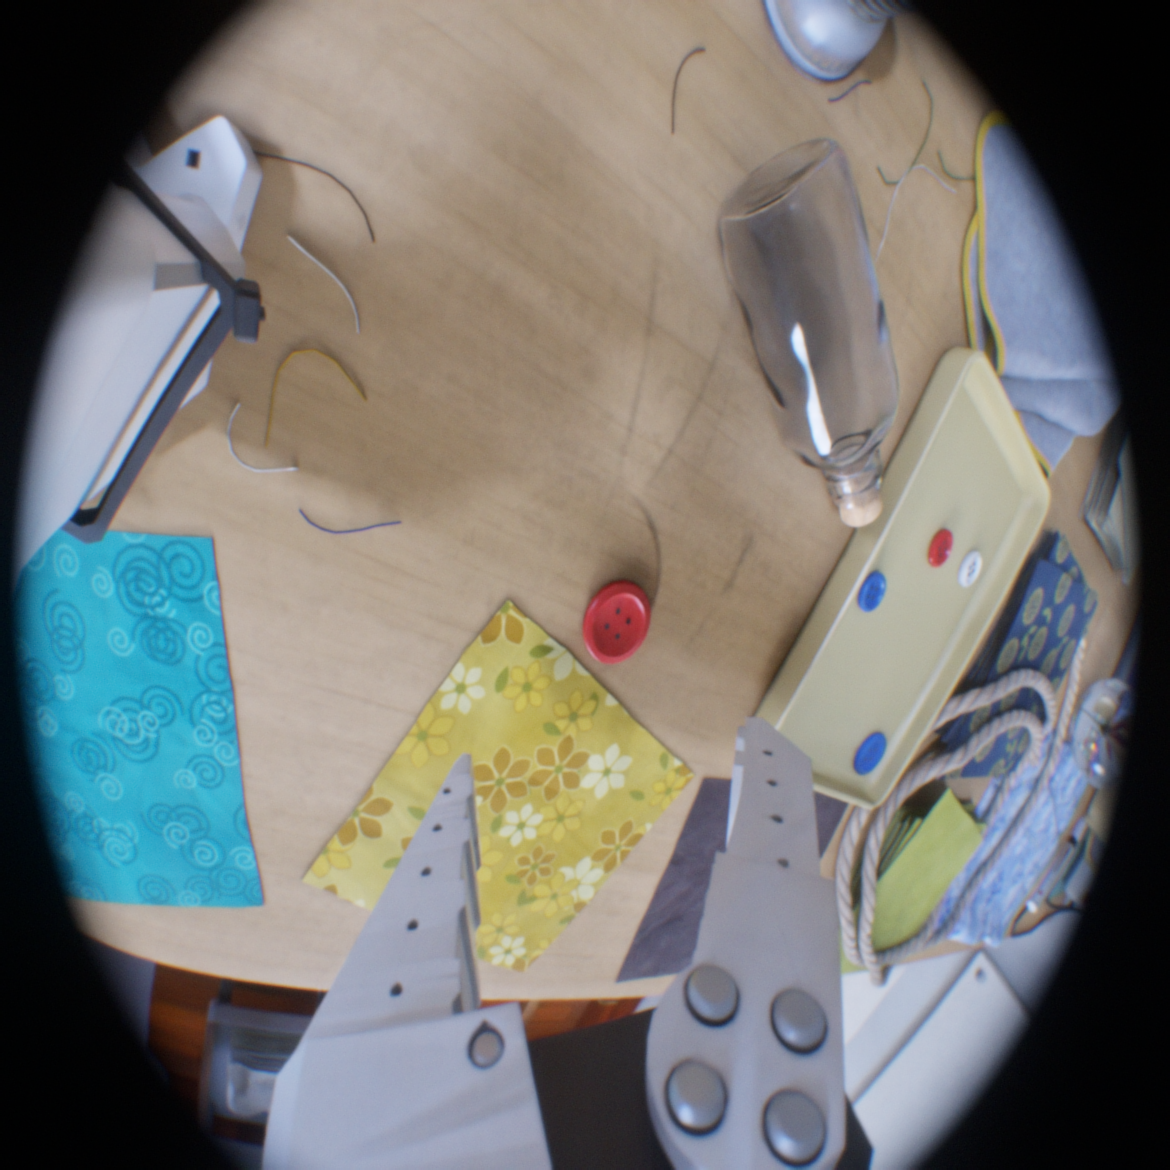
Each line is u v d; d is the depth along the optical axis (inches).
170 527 5.11
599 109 5.01
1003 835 16.63
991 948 34.05
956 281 7.22
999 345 7.28
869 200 6.30
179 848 6.46
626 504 6.81
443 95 4.55
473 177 4.91
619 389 6.21
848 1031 36.63
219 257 3.07
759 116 5.50
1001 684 10.62
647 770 8.80
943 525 8.86
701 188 5.63
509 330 5.56
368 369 5.25
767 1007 2.07
